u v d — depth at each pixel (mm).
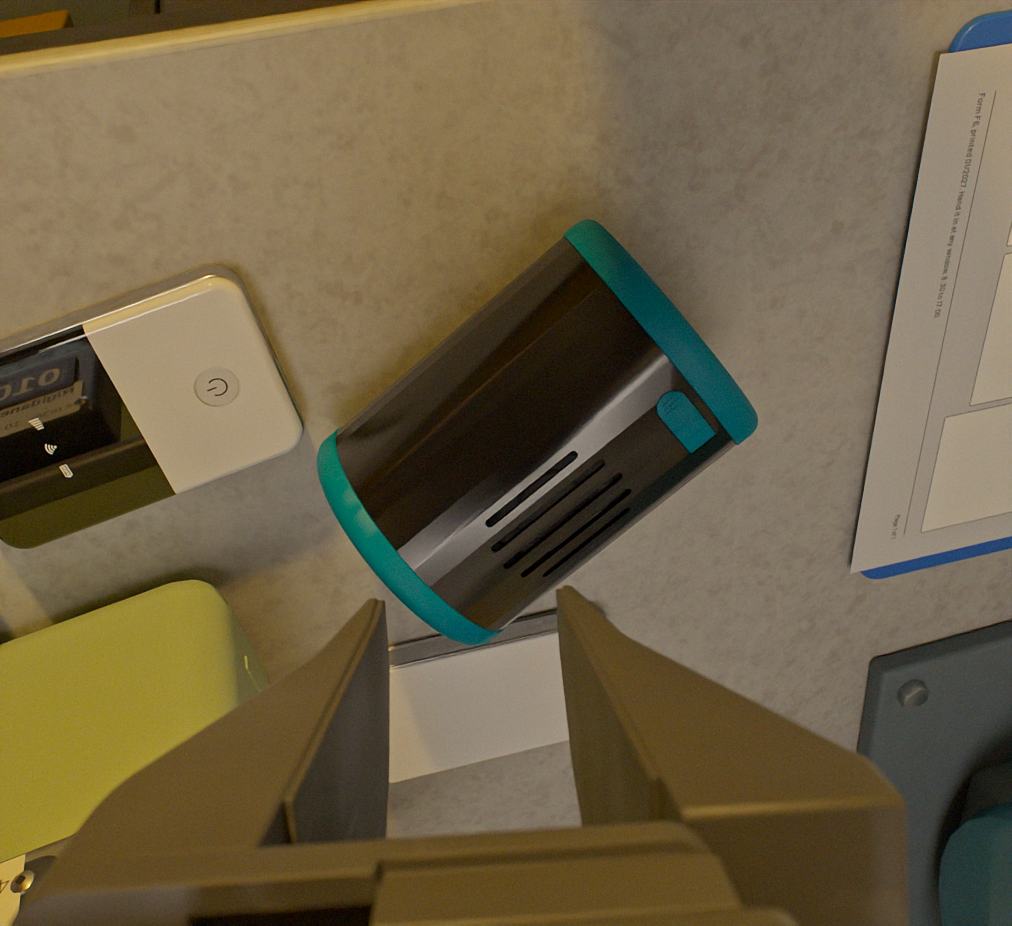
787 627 458
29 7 913
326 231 310
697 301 356
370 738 146
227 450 324
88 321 295
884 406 397
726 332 366
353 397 342
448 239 321
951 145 344
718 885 85
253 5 297
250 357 309
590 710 137
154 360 302
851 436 408
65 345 293
